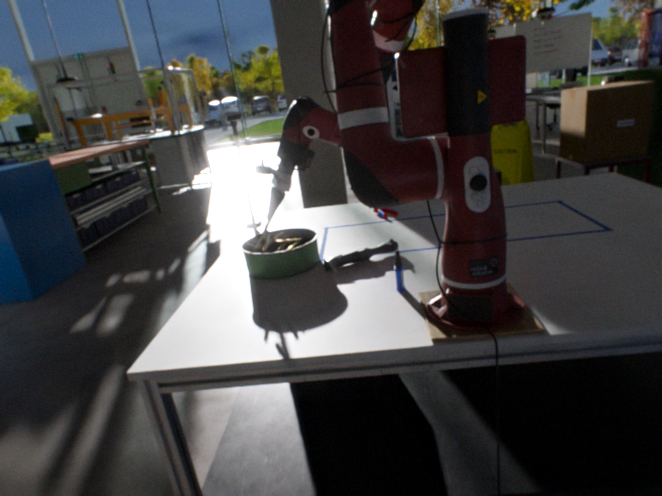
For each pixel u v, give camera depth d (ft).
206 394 6.929
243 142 45.373
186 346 3.528
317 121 4.103
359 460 4.299
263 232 4.441
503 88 2.958
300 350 3.250
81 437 6.370
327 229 5.975
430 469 4.090
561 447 4.125
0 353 9.174
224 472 4.383
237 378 3.323
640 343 3.073
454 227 3.126
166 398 3.494
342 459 4.338
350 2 2.925
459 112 2.844
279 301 4.076
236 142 6.311
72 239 13.555
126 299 11.003
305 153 4.137
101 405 7.025
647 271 3.674
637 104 10.245
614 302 3.292
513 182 10.974
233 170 29.641
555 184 6.569
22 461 6.067
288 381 3.276
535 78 41.110
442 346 3.080
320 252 5.161
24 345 9.372
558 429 4.330
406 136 3.021
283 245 5.019
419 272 4.264
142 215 20.067
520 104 3.009
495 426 4.473
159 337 3.731
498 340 3.045
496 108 2.998
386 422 4.729
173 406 3.549
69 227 13.481
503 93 2.969
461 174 2.966
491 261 3.076
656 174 11.034
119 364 8.128
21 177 11.801
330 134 4.150
